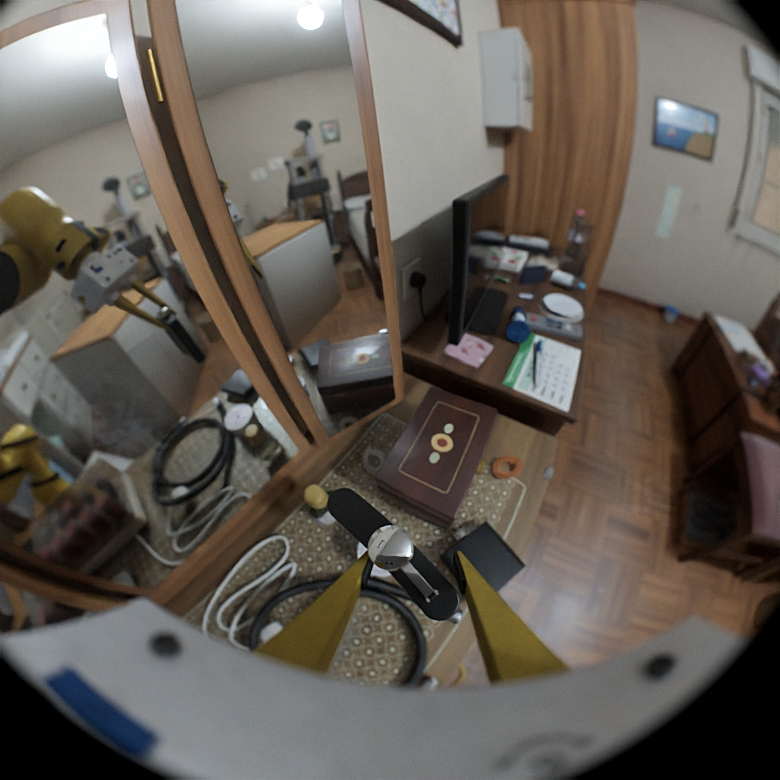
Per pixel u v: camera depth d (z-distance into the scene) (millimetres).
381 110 360
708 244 1065
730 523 351
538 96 733
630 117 552
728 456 493
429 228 613
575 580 570
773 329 486
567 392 449
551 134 801
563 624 459
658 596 366
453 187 656
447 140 557
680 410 930
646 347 1359
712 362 749
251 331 319
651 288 1589
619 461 873
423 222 581
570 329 565
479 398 567
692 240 1158
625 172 688
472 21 467
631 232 1512
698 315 1338
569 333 558
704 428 676
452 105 525
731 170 671
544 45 577
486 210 465
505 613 56
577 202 894
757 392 433
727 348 658
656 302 1603
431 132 492
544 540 731
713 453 555
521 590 609
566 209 944
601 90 563
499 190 550
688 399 888
